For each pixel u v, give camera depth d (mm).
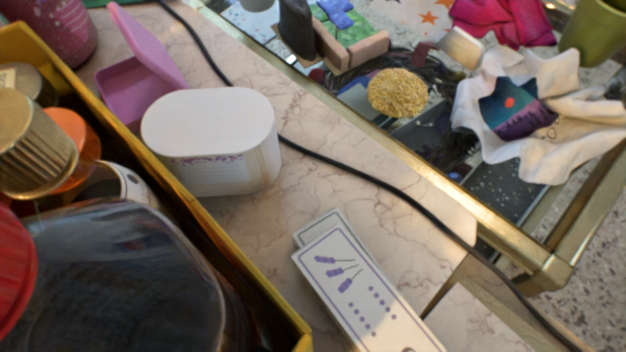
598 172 518
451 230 320
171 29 436
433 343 240
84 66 412
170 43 426
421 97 554
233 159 287
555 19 652
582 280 1132
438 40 617
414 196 339
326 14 633
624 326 1073
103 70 390
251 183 325
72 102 313
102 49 423
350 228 300
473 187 815
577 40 561
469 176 827
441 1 663
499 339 286
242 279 307
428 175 506
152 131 289
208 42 427
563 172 480
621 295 1112
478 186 816
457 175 1058
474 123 493
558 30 658
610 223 1212
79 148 213
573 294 1114
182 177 307
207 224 187
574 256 455
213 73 406
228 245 181
